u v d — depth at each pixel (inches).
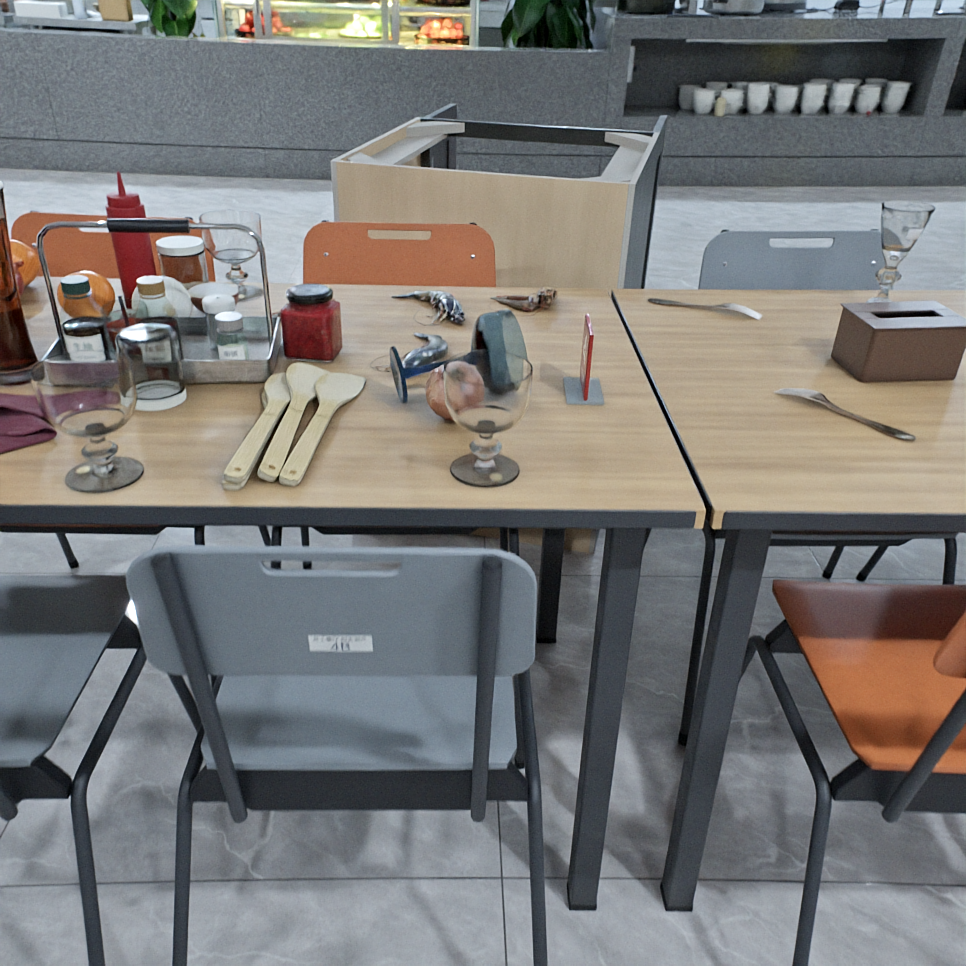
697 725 48.03
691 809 50.70
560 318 58.47
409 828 59.63
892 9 234.12
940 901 56.52
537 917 44.51
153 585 31.85
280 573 31.59
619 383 49.77
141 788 62.08
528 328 56.79
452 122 93.55
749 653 54.61
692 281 161.25
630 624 44.05
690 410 46.98
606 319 58.48
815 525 38.97
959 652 35.48
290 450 42.24
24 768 41.96
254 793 42.69
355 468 40.91
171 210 194.42
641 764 64.78
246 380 48.35
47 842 58.44
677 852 52.51
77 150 218.75
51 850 57.94
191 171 221.40
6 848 58.07
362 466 41.09
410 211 75.20
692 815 50.94
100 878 56.28
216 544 87.17
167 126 216.30
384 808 43.37
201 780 42.18
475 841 58.90
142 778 62.81
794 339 55.98
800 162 223.39
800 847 59.35
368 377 49.69
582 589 82.30
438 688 45.82
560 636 76.55
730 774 64.28
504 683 46.06
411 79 212.05
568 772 63.95
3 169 220.56
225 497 38.50
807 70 229.70
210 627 33.52
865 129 220.08
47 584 52.65
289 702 44.76
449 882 56.34
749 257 68.32
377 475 40.41
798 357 53.48
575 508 38.42
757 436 44.58
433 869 57.08
